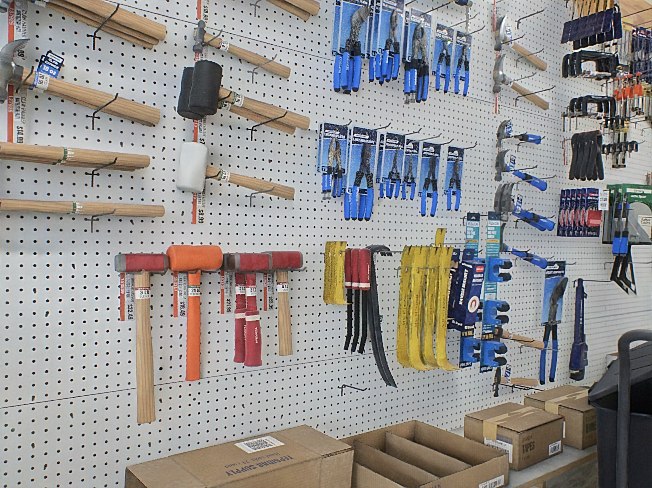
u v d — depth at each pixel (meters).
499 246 2.124
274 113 1.412
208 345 1.449
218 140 1.453
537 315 2.374
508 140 2.219
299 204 1.613
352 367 1.750
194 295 1.363
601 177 2.357
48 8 1.202
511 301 2.257
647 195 2.656
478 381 2.147
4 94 1.087
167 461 1.315
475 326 2.120
